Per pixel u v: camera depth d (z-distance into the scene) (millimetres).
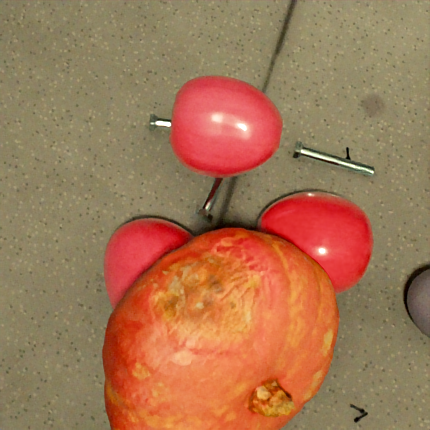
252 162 704
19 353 711
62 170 769
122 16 826
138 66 807
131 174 769
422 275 694
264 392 586
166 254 666
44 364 708
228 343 563
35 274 735
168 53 812
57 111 790
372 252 691
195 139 701
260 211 758
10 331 717
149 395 564
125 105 793
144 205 758
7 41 815
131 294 590
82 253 742
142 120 787
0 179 766
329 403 698
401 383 705
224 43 816
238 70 806
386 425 692
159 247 668
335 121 789
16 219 753
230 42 817
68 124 785
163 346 560
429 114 792
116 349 577
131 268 668
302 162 774
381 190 766
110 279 684
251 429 599
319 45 817
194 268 581
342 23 826
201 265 582
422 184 768
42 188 763
